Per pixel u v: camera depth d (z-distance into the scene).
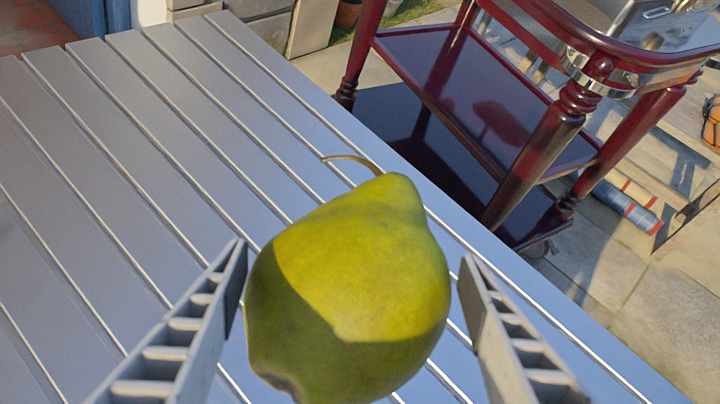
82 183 0.575
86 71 0.708
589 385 0.573
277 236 0.174
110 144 0.622
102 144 0.620
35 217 0.532
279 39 2.125
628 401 0.573
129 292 0.505
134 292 0.506
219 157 0.671
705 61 1.203
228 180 0.633
